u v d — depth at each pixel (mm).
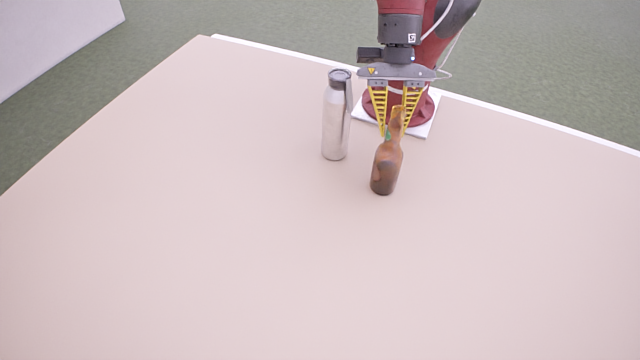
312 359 613
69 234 759
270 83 1121
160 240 757
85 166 887
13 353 592
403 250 755
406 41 650
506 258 745
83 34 2624
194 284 696
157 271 711
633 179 901
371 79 706
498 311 671
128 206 811
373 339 637
